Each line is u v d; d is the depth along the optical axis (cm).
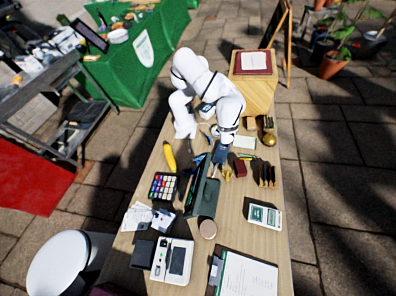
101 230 142.3
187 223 68.0
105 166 182.2
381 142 158.6
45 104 242.6
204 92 47.4
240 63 83.2
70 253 80.2
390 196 130.4
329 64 203.7
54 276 75.3
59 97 277.1
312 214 129.7
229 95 52.7
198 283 56.3
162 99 241.9
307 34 303.0
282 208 66.9
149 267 56.6
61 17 342.8
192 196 58.2
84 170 182.5
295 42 291.6
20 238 146.9
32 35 304.1
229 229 64.8
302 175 149.3
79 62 167.8
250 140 87.8
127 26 227.1
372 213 125.2
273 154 82.0
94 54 185.7
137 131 208.4
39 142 139.6
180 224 68.1
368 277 104.9
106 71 181.9
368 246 114.0
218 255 60.0
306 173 149.6
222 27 371.0
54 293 72.0
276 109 201.3
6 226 155.0
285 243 59.9
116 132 212.0
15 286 125.9
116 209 151.7
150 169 85.7
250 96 84.8
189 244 56.1
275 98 212.9
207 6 474.4
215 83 47.6
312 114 189.7
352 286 103.4
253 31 338.8
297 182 145.9
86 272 80.5
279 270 55.7
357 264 109.2
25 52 292.8
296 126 182.3
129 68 207.5
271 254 58.5
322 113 188.7
